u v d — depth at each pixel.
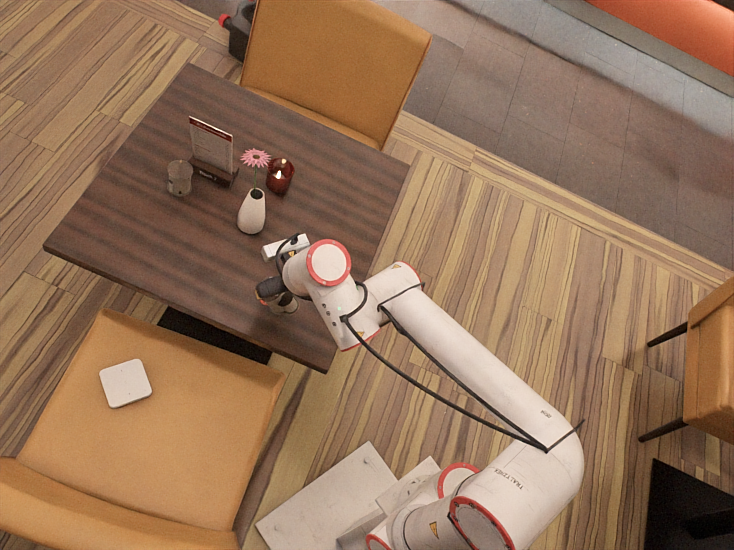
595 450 2.374
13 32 2.579
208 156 1.537
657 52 3.824
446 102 3.110
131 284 1.392
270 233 1.557
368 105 2.126
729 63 3.708
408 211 2.696
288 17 1.977
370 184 1.726
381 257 2.537
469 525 0.886
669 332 2.583
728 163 3.527
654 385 2.605
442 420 2.259
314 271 1.025
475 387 1.010
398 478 2.109
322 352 1.438
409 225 2.659
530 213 2.894
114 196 1.486
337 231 1.617
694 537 2.288
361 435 2.147
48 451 1.433
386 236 2.596
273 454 2.033
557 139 3.209
